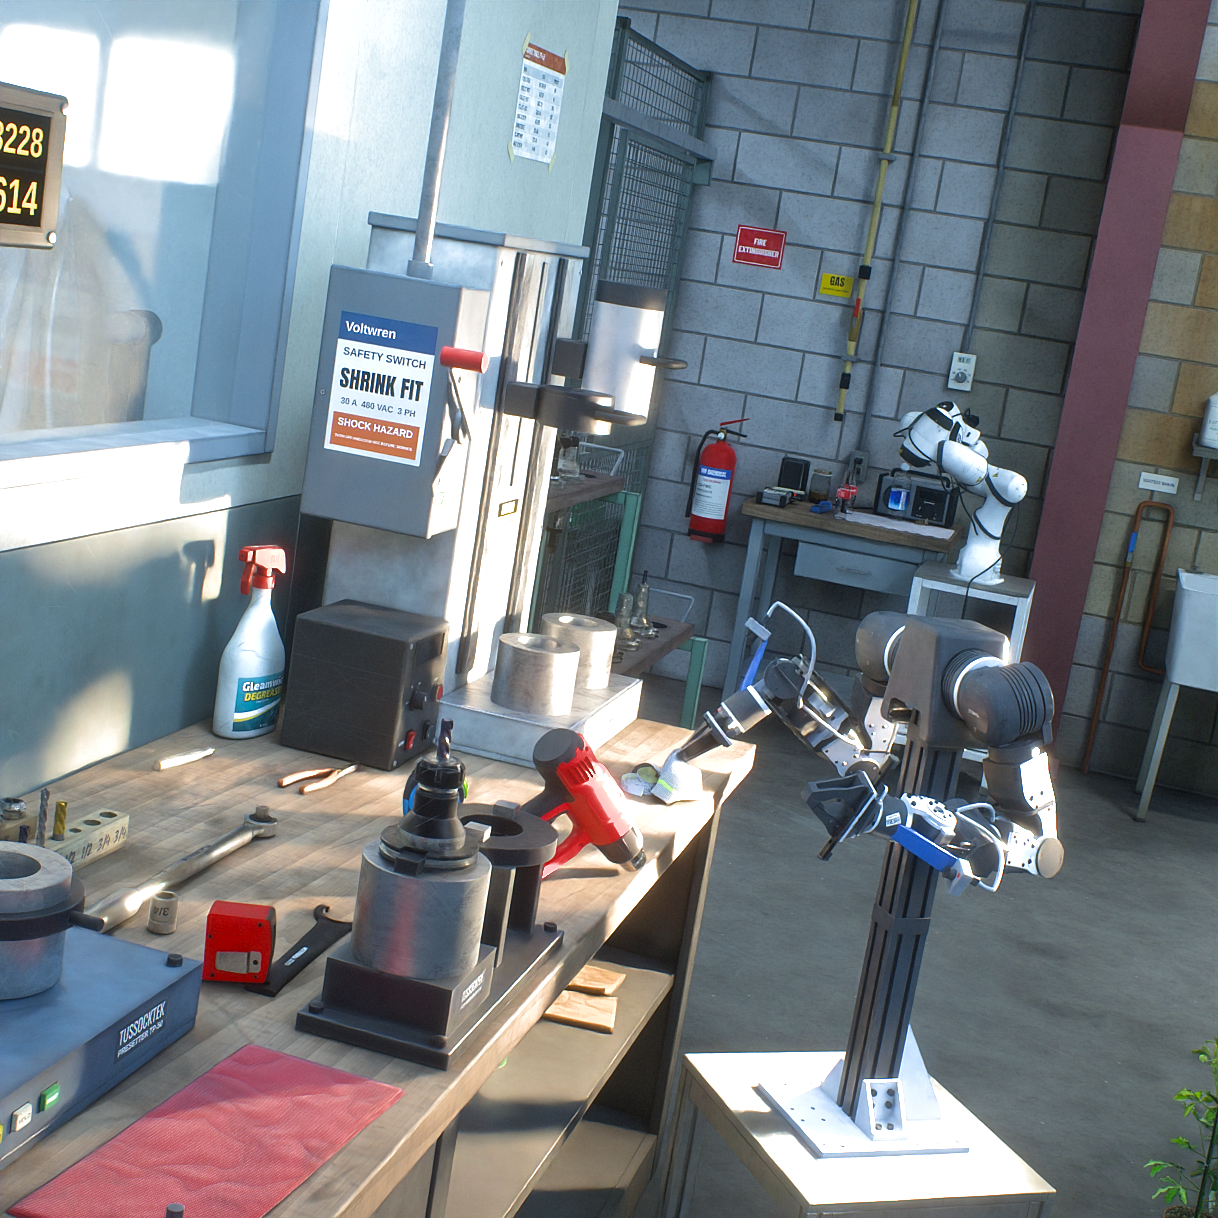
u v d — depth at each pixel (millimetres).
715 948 4667
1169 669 6472
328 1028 1765
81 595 2368
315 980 1895
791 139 7182
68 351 4358
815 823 5895
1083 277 6957
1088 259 6944
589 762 2257
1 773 2269
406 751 2694
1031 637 6862
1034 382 7055
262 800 2434
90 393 4443
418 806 1785
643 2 7266
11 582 2206
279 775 2551
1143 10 6285
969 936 5063
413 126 3110
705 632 7548
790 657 7462
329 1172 1521
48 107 1339
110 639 2464
